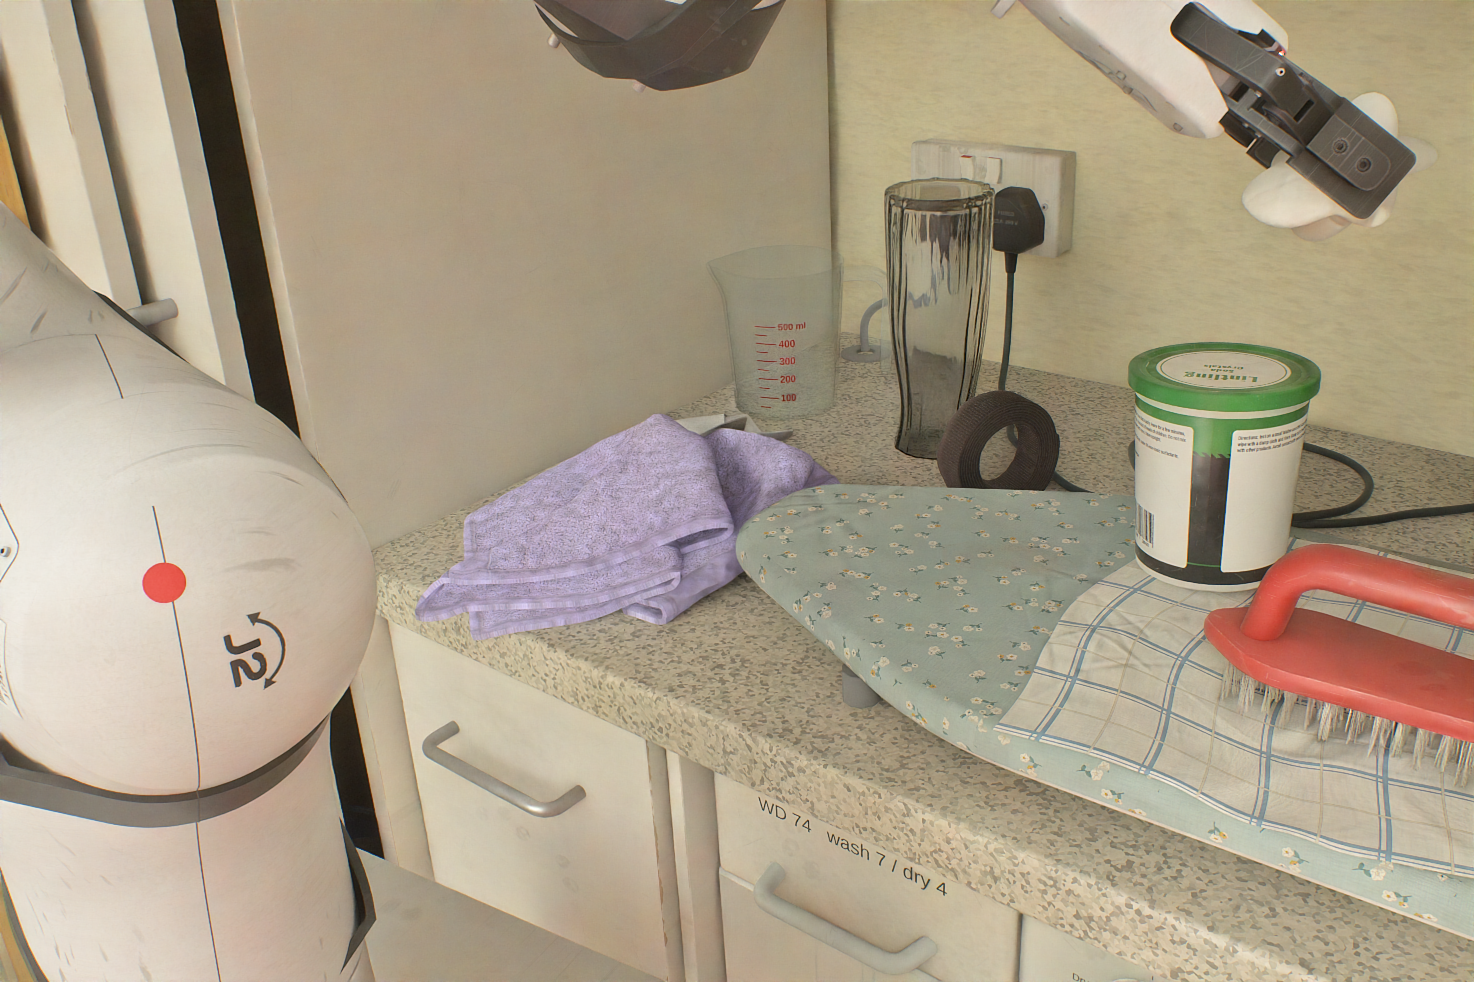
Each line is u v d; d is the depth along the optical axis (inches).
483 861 39.94
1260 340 42.73
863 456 41.82
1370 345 40.62
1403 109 37.75
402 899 29.33
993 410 36.01
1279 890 23.64
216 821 16.08
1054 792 26.44
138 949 17.02
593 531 35.66
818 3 47.41
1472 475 38.55
